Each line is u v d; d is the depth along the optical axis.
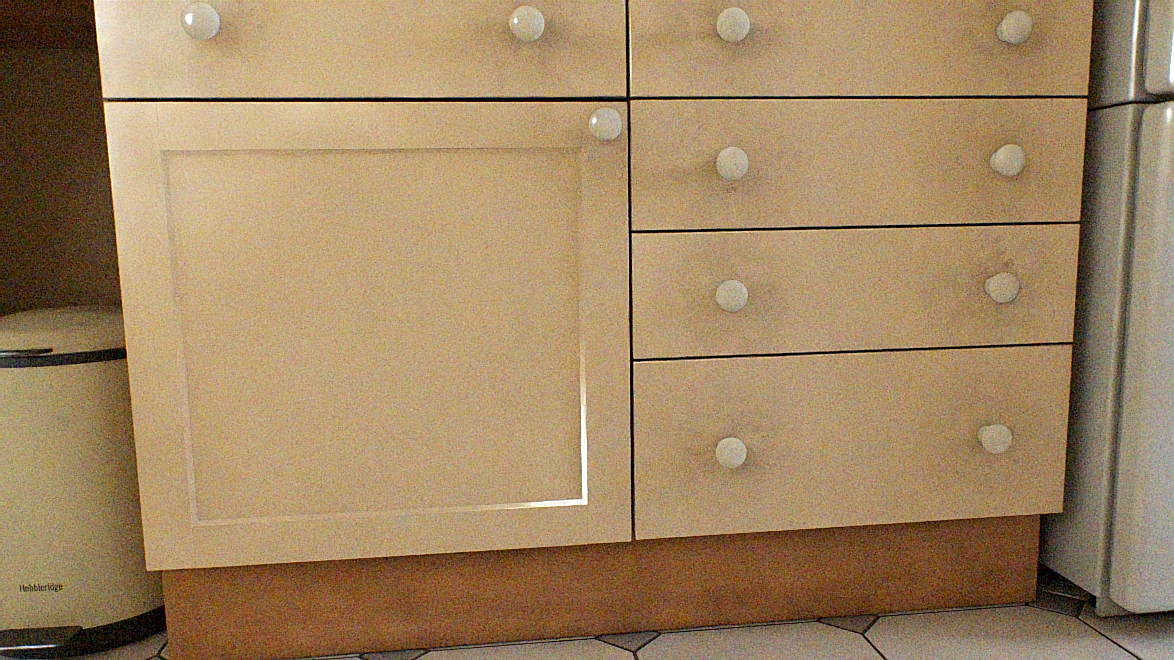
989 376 1.152
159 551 1.050
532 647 1.161
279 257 1.025
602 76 1.037
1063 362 1.162
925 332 1.132
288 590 1.127
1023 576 1.256
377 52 1.002
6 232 1.516
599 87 1.038
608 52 1.034
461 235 1.048
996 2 1.083
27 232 1.521
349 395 1.058
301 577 1.126
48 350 1.095
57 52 1.487
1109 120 1.137
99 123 1.511
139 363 1.017
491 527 1.097
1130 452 1.121
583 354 1.082
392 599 1.145
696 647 1.152
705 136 1.062
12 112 1.491
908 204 1.105
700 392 1.106
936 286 1.125
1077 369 1.216
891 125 1.088
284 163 1.012
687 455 1.115
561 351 1.082
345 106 1.006
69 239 1.531
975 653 1.123
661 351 1.092
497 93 1.025
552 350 1.081
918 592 1.238
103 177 1.523
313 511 1.072
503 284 1.062
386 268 1.042
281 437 1.055
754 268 1.092
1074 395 1.224
